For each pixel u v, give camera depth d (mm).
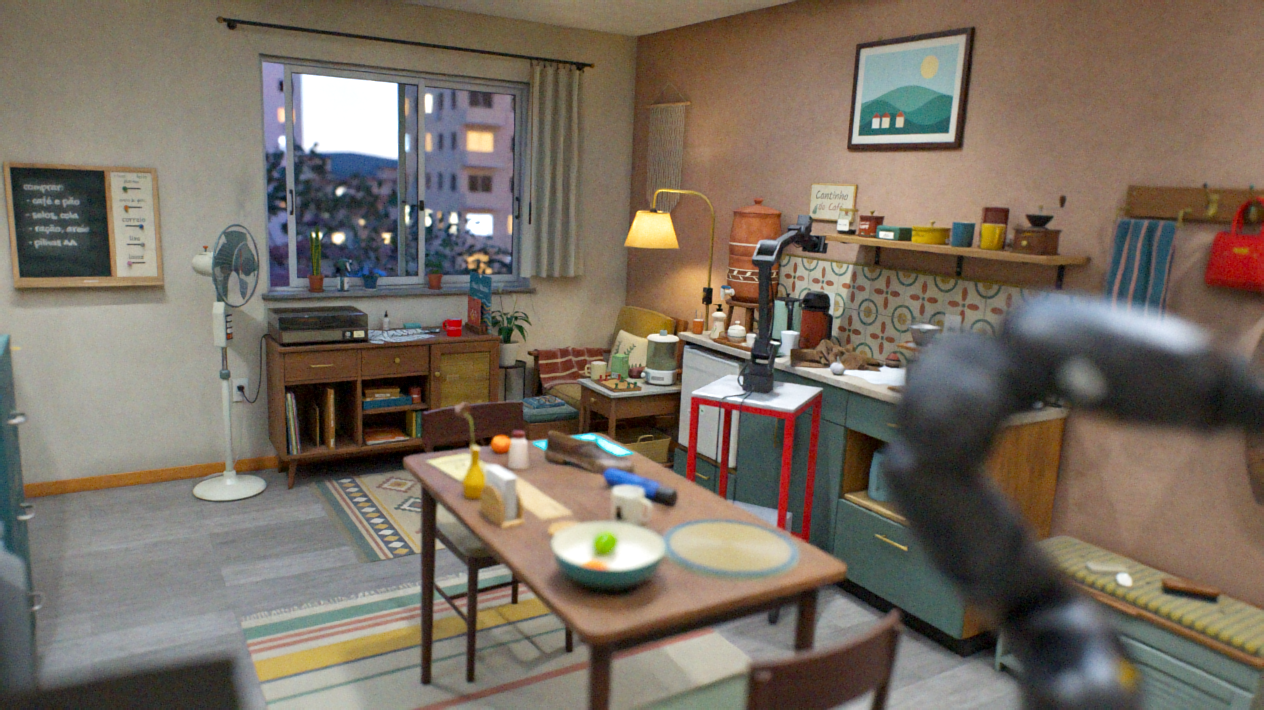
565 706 2693
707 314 4651
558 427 4665
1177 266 2774
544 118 5018
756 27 4422
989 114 3316
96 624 3052
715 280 4849
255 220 4446
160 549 3667
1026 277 3227
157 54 4091
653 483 2379
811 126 4132
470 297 4929
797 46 4179
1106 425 3004
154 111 4128
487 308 4802
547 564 1959
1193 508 2779
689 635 3152
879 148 3775
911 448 858
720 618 1911
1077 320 813
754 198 4239
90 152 4028
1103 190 2961
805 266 4213
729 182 4688
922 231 3337
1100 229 2978
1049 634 920
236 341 4509
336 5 4452
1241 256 2545
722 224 4763
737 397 3240
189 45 4151
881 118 3750
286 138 4524
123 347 4248
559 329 5476
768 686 1505
